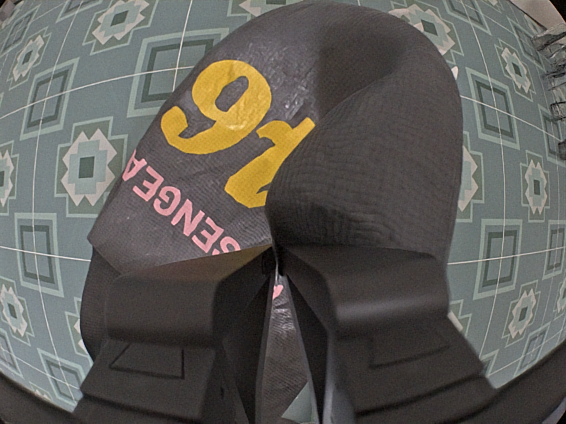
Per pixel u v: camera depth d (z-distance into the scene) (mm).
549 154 204
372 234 64
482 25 193
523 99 199
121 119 182
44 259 183
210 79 147
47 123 177
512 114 198
